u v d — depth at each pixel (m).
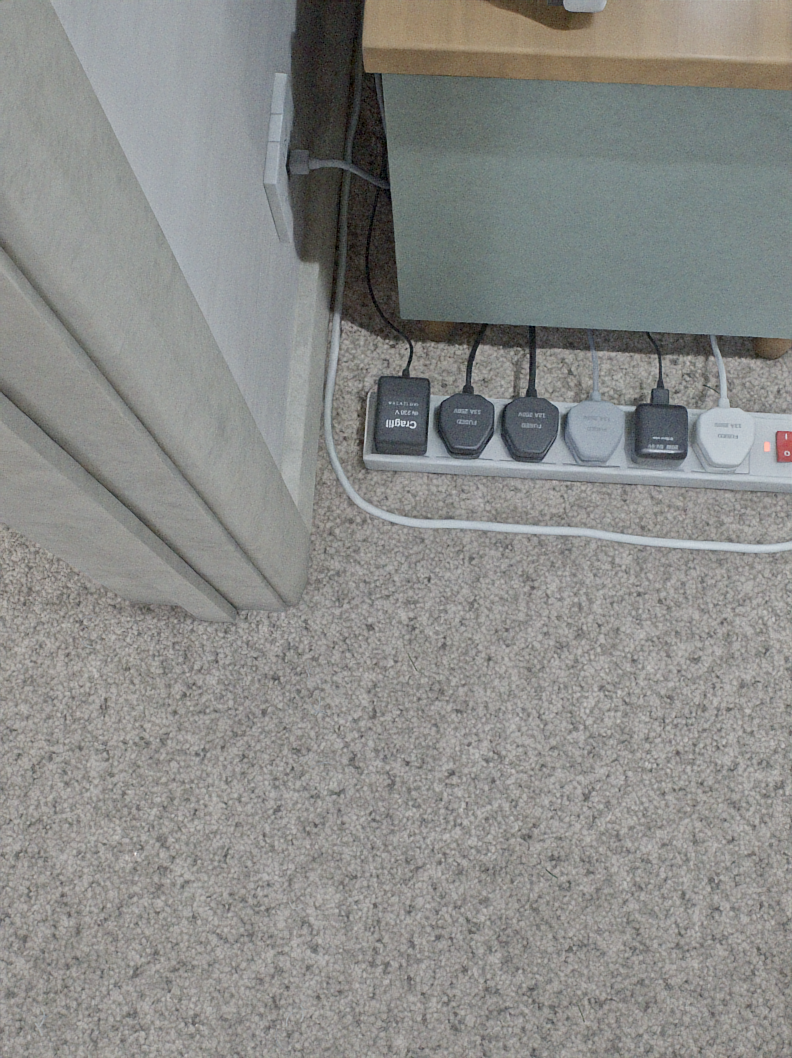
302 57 0.914
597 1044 0.911
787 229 0.791
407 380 0.969
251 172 0.730
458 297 0.933
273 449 0.881
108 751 0.974
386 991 0.924
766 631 0.984
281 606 0.972
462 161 0.733
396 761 0.966
